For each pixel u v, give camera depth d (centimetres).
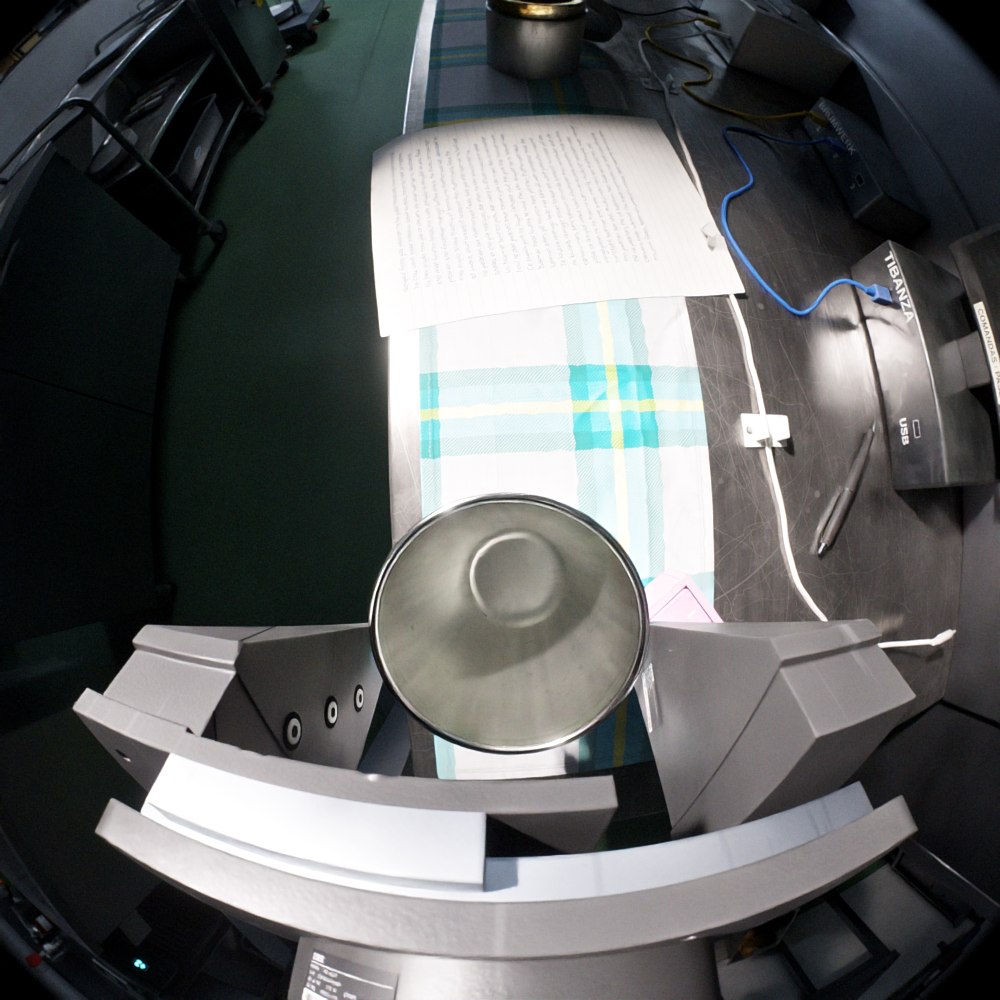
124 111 71.4
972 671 22.2
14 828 25.7
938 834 18.7
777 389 27.6
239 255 121.8
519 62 26.5
